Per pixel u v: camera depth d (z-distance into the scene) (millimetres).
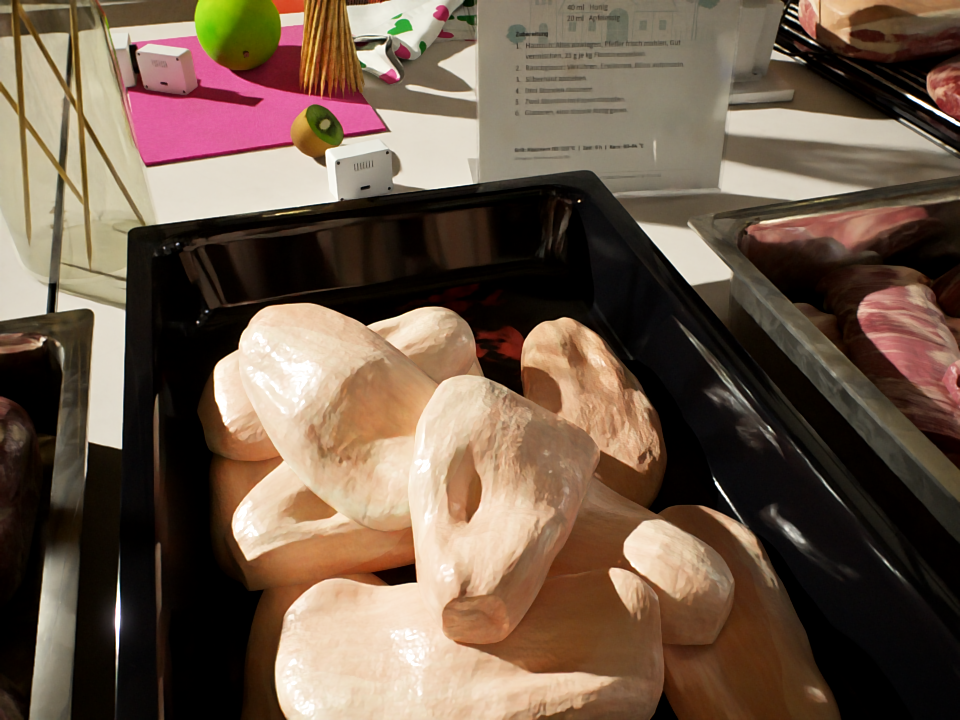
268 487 387
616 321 556
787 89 866
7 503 407
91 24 2714
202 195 697
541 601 329
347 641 334
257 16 839
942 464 379
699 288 611
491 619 311
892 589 348
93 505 444
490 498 351
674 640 341
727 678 344
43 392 468
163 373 444
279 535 369
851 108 868
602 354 497
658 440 458
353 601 354
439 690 307
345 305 580
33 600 398
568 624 319
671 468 470
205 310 556
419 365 446
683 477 465
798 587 401
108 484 455
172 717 301
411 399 398
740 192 724
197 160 745
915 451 385
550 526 326
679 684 338
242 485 425
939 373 484
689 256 644
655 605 316
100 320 565
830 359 434
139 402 411
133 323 459
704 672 340
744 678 343
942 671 327
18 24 488
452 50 967
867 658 363
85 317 462
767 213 548
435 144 780
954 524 389
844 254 584
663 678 315
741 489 439
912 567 347
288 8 1713
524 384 483
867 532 361
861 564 364
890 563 350
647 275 517
